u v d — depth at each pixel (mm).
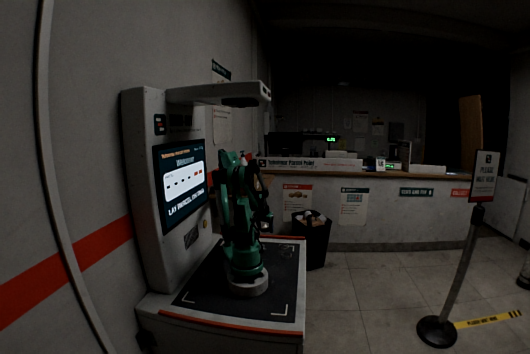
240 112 1866
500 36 1958
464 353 993
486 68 3439
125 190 621
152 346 657
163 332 622
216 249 1023
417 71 3827
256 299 702
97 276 491
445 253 2218
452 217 2200
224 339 585
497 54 2318
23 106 291
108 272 533
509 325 1068
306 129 4272
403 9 2147
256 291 711
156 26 677
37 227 334
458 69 3401
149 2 609
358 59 3964
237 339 577
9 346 225
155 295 688
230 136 1629
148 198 618
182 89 643
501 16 1634
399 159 2453
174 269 729
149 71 687
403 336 1258
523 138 2065
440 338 1130
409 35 2855
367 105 4146
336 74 4081
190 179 841
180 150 758
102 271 511
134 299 629
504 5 1430
